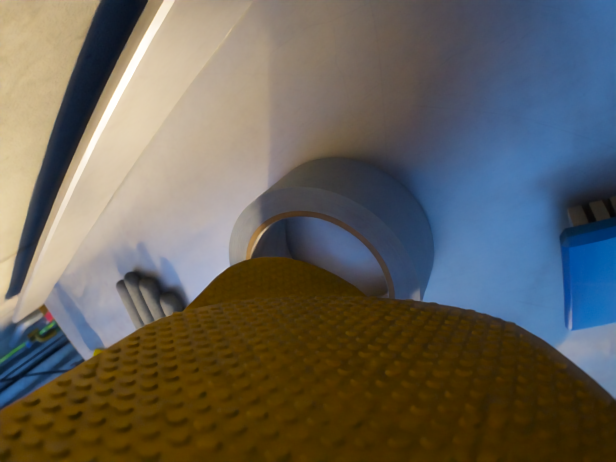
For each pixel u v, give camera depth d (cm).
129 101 19.7
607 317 9.0
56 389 5.7
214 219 28.0
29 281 44.0
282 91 19.6
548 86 10.4
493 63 11.8
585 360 12.5
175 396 5.5
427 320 7.9
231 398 5.4
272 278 18.4
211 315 10.1
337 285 18.2
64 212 29.4
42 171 30.6
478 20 11.3
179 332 8.7
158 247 34.5
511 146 12.8
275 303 10.7
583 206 11.0
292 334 8.1
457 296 17.6
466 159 14.6
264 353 6.9
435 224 17.0
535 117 11.4
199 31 17.4
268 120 21.1
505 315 15.9
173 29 15.7
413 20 13.3
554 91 10.2
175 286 35.7
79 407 5.2
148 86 19.6
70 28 17.4
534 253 13.6
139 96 20.0
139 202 33.2
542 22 9.2
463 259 16.6
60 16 16.1
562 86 9.8
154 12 14.3
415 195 17.2
